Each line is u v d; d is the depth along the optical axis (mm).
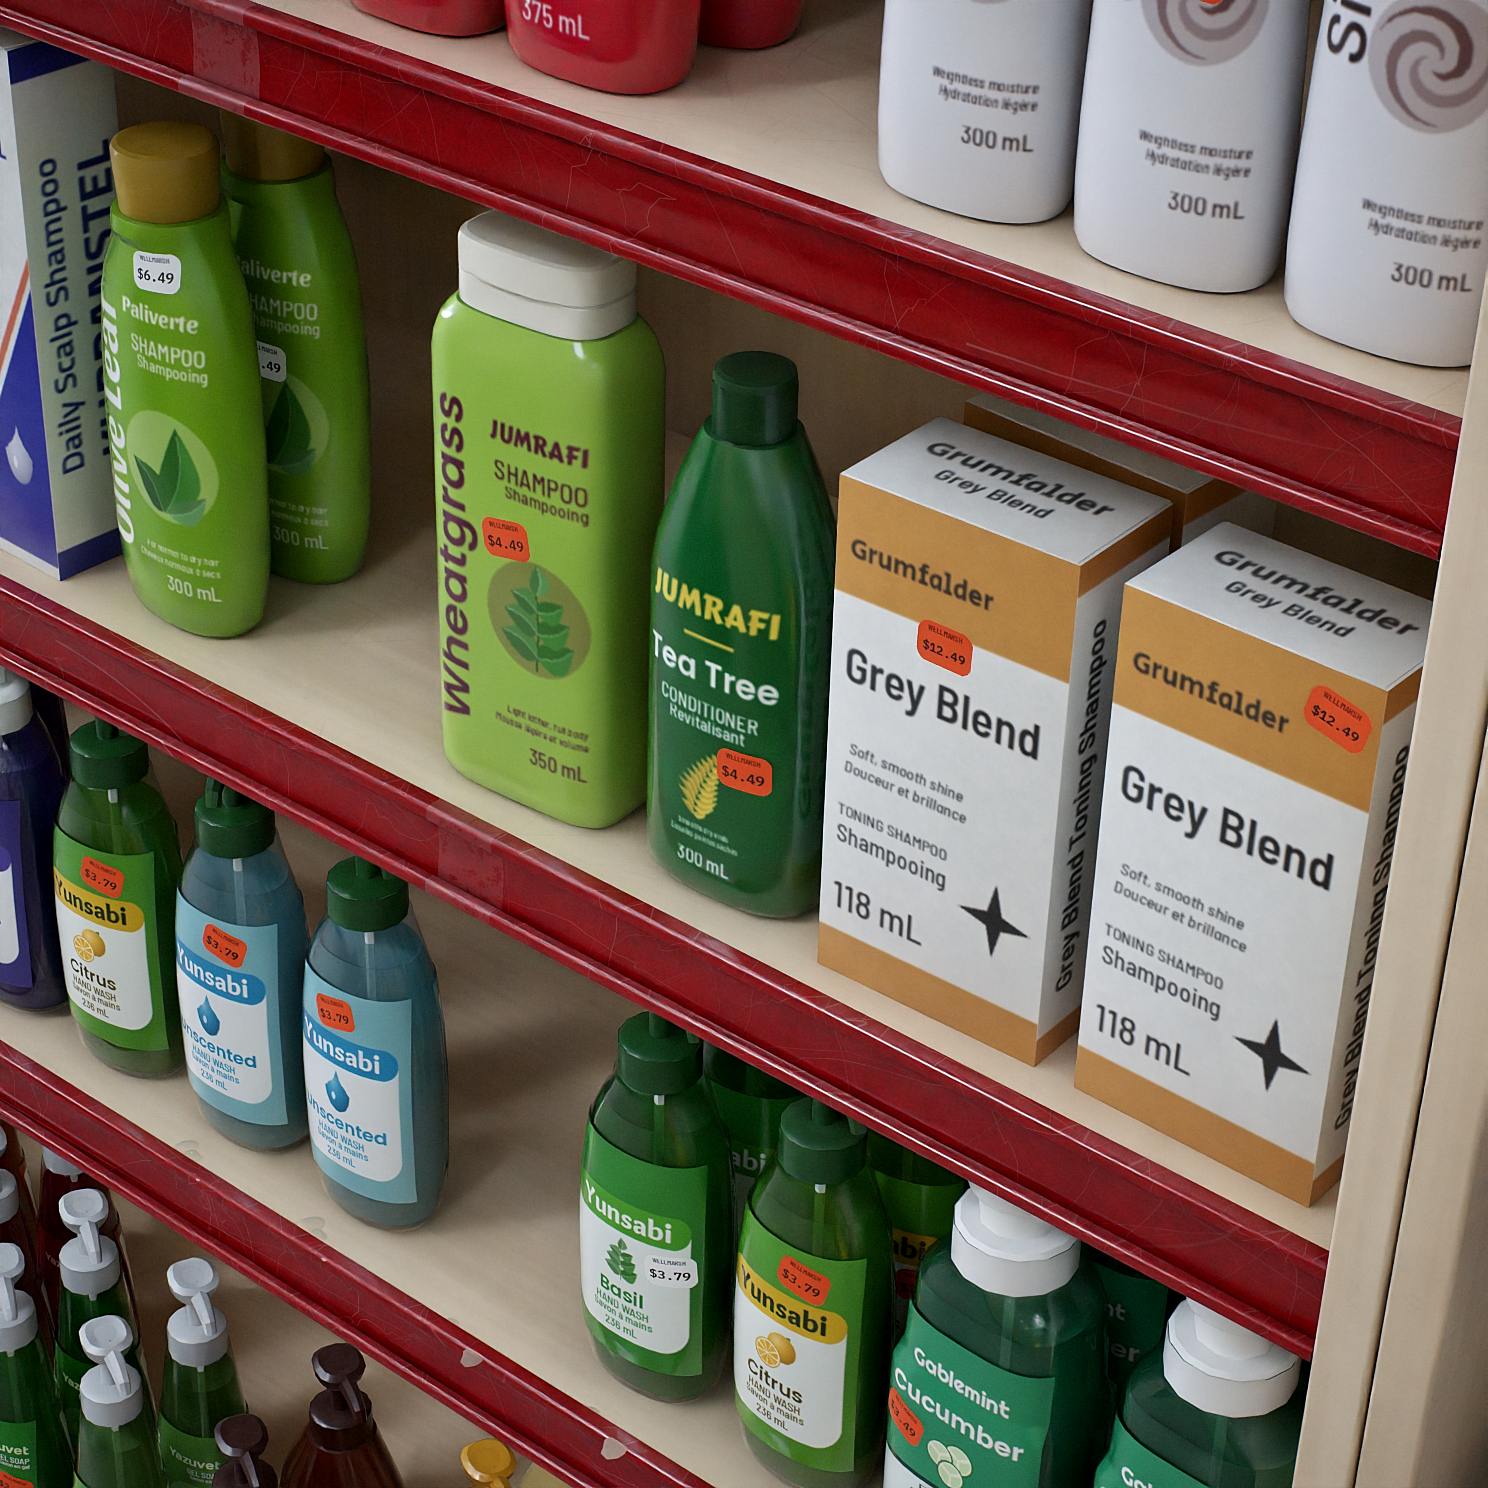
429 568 1221
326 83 978
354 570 1206
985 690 922
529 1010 1380
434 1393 1226
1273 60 790
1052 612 894
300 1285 1271
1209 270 819
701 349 1321
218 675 1152
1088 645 902
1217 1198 924
